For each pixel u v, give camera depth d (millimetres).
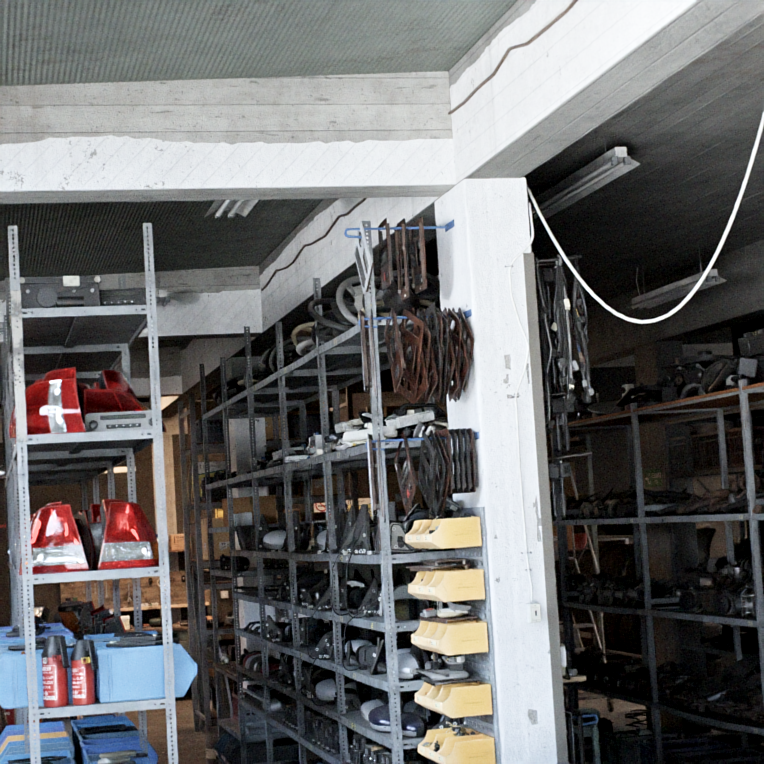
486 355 6919
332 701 9103
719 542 21940
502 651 6817
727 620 9604
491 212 6979
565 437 7240
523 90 6169
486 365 6915
